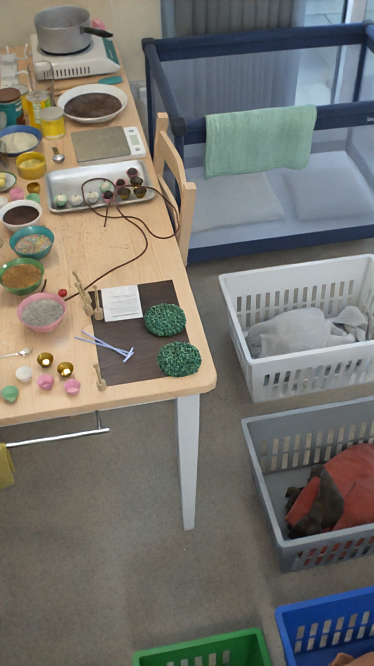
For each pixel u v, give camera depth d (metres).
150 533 2.222
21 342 1.744
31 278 1.839
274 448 2.431
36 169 2.169
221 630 2.015
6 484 1.687
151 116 3.091
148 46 2.826
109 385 1.652
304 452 2.323
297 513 2.158
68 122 2.415
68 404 1.617
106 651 1.976
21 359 1.707
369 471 2.189
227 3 2.875
